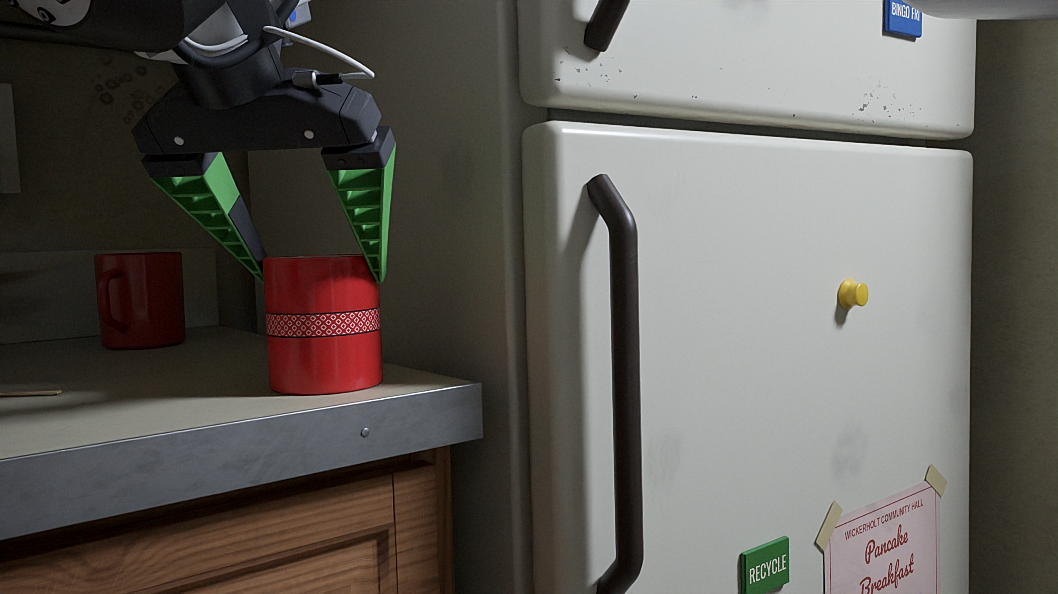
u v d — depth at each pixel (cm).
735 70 67.5
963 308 92.8
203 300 104.0
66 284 94.9
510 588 64.0
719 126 75.0
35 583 45.0
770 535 73.2
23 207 93.9
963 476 94.5
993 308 100.1
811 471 76.6
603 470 60.6
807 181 74.2
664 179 63.1
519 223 61.8
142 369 70.6
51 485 43.3
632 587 63.0
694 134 65.4
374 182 52.1
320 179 86.6
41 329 93.6
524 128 61.7
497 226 62.1
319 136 48.9
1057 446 95.8
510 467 63.0
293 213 93.0
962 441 94.0
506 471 63.4
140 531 48.0
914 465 87.8
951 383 91.9
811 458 76.5
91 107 97.5
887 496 84.8
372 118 49.6
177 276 86.1
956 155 90.5
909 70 83.6
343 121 48.0
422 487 59.2
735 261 68.7
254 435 49.6
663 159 63.0
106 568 47.0
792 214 73.1
